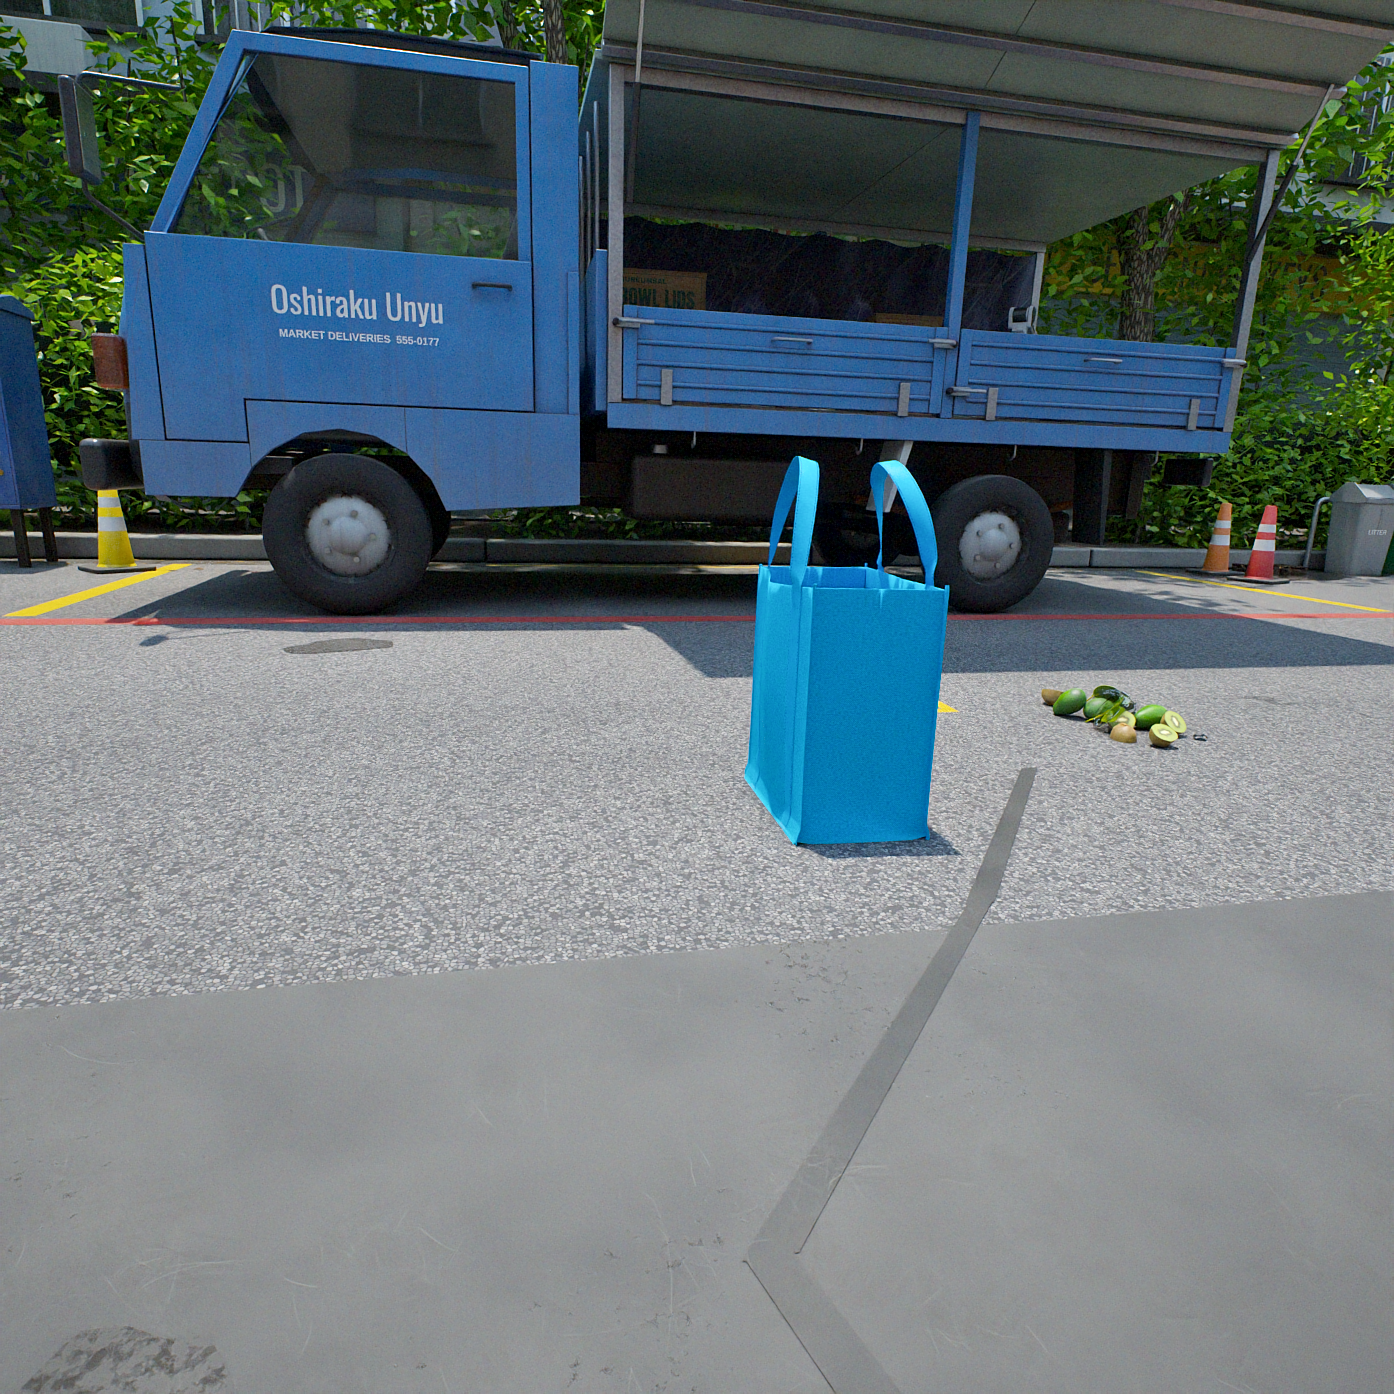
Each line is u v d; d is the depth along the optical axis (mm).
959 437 3554
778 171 4002
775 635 1412
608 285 3142
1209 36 3050
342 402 3068
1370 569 6187
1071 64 3119
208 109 2803
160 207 2840
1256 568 5465
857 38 2965
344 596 3243
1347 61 3186
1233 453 6796
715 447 3773
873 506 3702
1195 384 3715
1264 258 7357
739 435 4795
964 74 3128
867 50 3011
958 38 2960
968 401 3517
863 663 1331
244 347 2963
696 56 2963
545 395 3225
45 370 4964
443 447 3172
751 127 3502
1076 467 3919
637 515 3465
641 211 4555
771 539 1482
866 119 3388
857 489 3962
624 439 3685
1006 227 4771
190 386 2958
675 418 3300
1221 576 5725
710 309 4728
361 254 2970
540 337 3174
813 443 3859
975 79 3151
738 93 3084
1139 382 3659
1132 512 4237
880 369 3416
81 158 2559
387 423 3113
